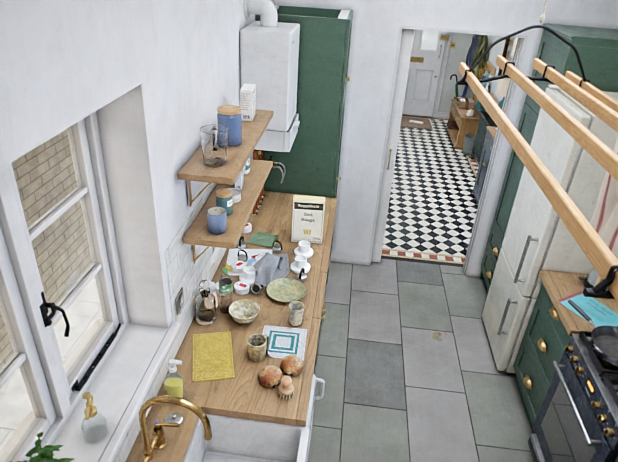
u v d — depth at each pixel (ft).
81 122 5.289
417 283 14.230
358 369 11.236
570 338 8.446
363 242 14.560
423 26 11.548
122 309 6.632
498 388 10.930
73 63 3.924
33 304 4.644
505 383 11.067
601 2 10.852
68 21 3.792
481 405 10.497
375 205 13.935
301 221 9.941
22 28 3.280
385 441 9.622
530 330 10.236
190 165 6.688
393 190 19.567
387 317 12.866
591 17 11.021
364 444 9.542
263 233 10.360
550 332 9.265
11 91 3.243
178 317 7.206
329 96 10.863
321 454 9.309
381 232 14.522
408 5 11.369
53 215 4.990
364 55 12.023
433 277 14.530
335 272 14.510
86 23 4.045
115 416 5.550
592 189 8.891
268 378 6.773
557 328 8.987
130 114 5.391
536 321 10.046
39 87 3.530
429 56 26.670
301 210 9.819
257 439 6.640
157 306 6.685
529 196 10.335
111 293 6.416
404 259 15.290
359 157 13.305
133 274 6.467
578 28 10.650
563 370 8.330
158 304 6.666
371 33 11.760
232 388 6.790
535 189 10.039
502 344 11.048
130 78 4.945
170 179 6.364
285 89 9.479
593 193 8.925
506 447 9.617
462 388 10.885
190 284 7.634
